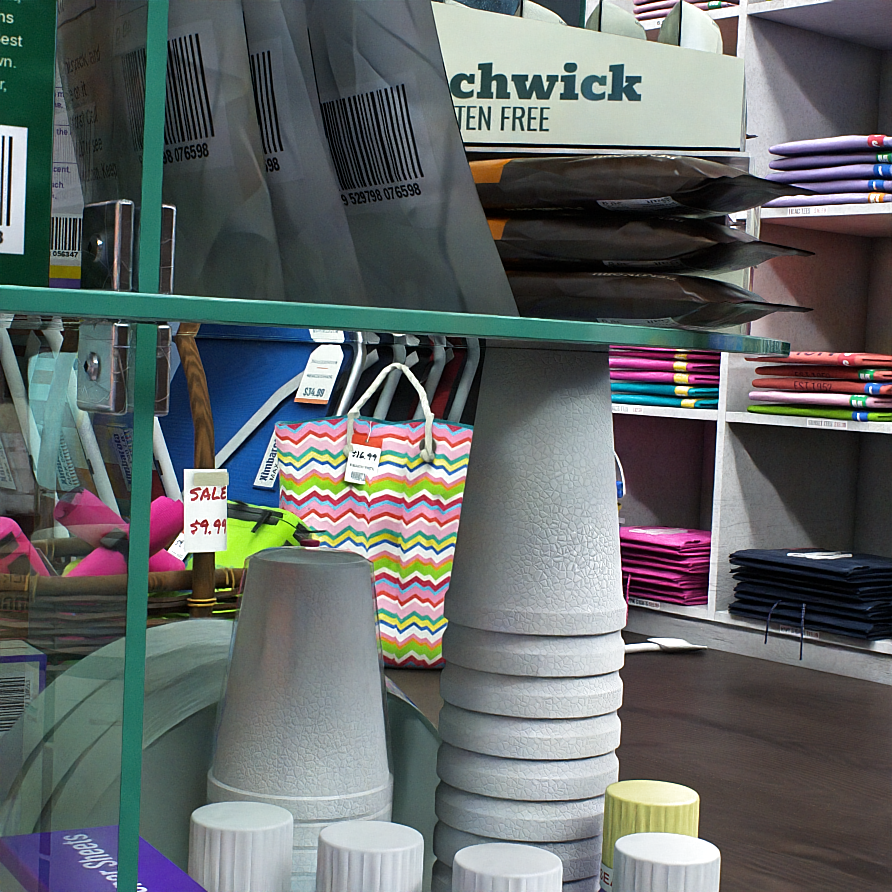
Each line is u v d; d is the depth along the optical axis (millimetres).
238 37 413
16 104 387
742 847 1646
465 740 800
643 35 611
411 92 456
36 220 391
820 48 2862
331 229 435
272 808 709
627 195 488
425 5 444
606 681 804
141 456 389
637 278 492
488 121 580
